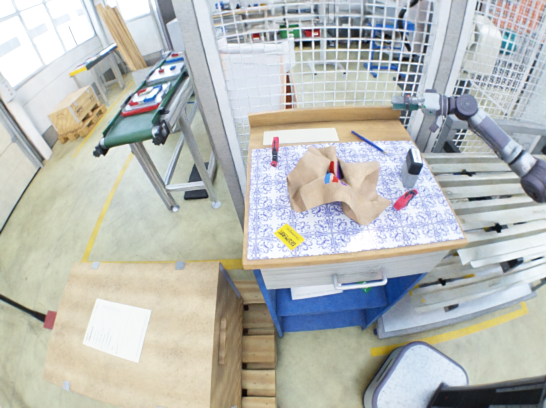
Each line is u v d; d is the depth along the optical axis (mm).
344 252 493
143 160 1584
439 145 872
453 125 767
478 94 2908
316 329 1238
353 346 1253
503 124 729
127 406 635
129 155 2651
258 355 1164
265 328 1271
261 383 1073
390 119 768
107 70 4641
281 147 717
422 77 765
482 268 874
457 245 471
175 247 1801
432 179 583
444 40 619
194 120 2918
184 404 646
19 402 1019
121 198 2212
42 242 1989
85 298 907
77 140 3203
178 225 1927
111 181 2402
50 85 3061
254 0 3994
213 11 4138
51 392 1112
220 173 2243
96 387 671
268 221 560
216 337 819
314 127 770
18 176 2492
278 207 581
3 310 1516
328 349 1264
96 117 3429
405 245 481
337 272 554
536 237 540
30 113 2730
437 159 764
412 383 875
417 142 985
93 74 3322
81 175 2578
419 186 573
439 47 641
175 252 1774
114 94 4169
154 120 1093
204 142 2584
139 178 2358
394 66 3421
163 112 1152
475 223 579
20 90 2453
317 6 4029
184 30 636
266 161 685
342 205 533
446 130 806
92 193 2329
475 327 1161
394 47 3044
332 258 491
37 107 2857
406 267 555
